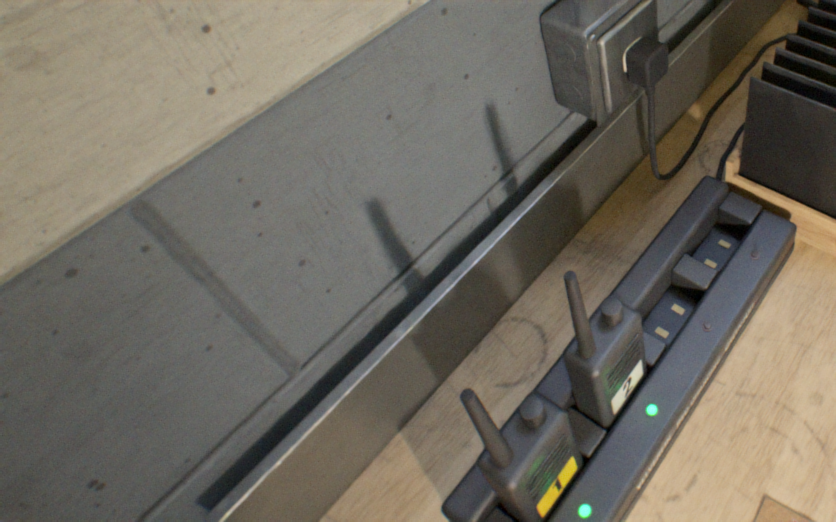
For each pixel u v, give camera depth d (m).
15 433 0.346
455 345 0.606
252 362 0.459
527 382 0.613
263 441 0.496
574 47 0.569
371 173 0.484
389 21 0.446
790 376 0.612
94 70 0.314
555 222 0.674
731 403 0.596
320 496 0.526
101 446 0.389
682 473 0.557
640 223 0.733
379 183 0.494
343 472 0.539
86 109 0.317
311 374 0.511
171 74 0.343
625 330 0.493
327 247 0.476
